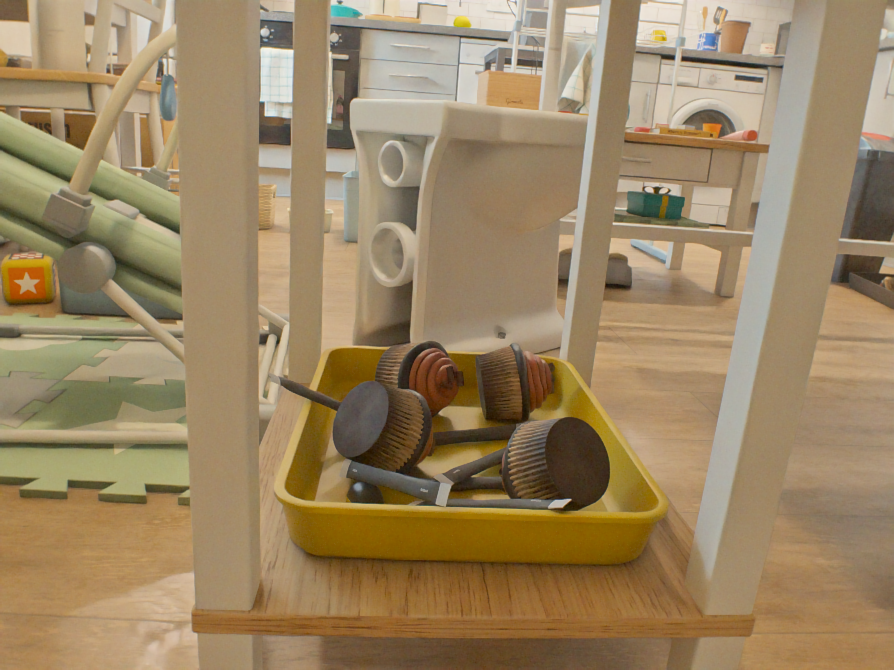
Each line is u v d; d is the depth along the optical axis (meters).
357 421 0.456
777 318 0.313
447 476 0.452
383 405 0.445
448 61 3.488
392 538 0.374
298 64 0.565
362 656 0.501
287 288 1.617
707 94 3.609
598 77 0.593
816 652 0.534
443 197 1.073
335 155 3.588
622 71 0.585
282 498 0.366
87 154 0.687
